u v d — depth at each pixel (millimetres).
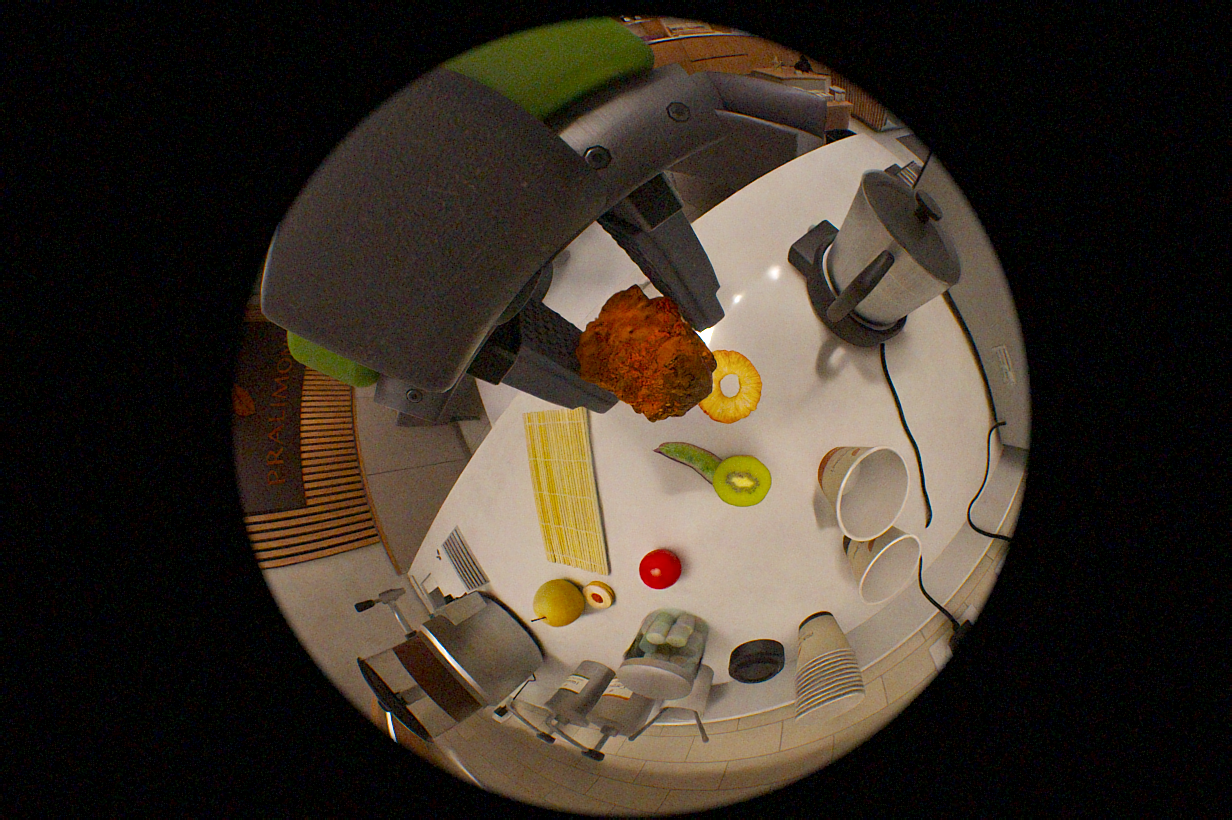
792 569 233
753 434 254
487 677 245
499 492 405
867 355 196
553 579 370
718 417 264
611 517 321
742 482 226
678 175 1118
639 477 305
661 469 294
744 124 364
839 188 170
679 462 274
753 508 254
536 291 451
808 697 88
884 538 133
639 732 154
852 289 102
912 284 75
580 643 362
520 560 398
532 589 394
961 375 119
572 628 365
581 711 219
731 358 257
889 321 136
